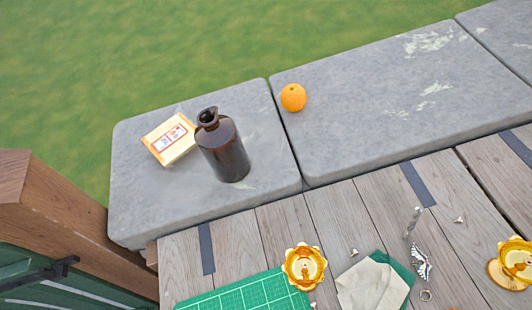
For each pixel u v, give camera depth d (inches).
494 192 28.95
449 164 31.23
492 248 26.49
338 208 30.84
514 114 31.68
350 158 32.33
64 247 30.70
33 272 29.77
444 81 35.50
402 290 24.57
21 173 25.13
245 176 33.26
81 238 30.14
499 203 28.35
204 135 28.43
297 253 26.28
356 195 31.24
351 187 31.80
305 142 34.45
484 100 33.17
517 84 33.51
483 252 26.44
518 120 32.47
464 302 24.79
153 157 37.30
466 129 31.74
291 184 32.00
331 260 28.32
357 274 26.56
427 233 28.08
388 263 26.54
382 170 32.20
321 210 31.05
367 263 26.65
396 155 32.15
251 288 28.18
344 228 29.67
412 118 33.60
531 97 32.36
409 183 30.92
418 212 23.56
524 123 33.24
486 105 32.79
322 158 32.94
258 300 27.53
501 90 33.46
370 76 37.96
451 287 25.48
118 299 44.70
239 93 40.56
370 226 29.34
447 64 36.77
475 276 25.60
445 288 25.51
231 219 32.31
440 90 34.92
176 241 32.12
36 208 25.44
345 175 32.91
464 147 31.92
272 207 32.19
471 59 36.52
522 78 34.11
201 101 41.04
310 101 37.57
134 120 41.36
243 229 31.47
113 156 38.55
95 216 32.87
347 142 33.45
